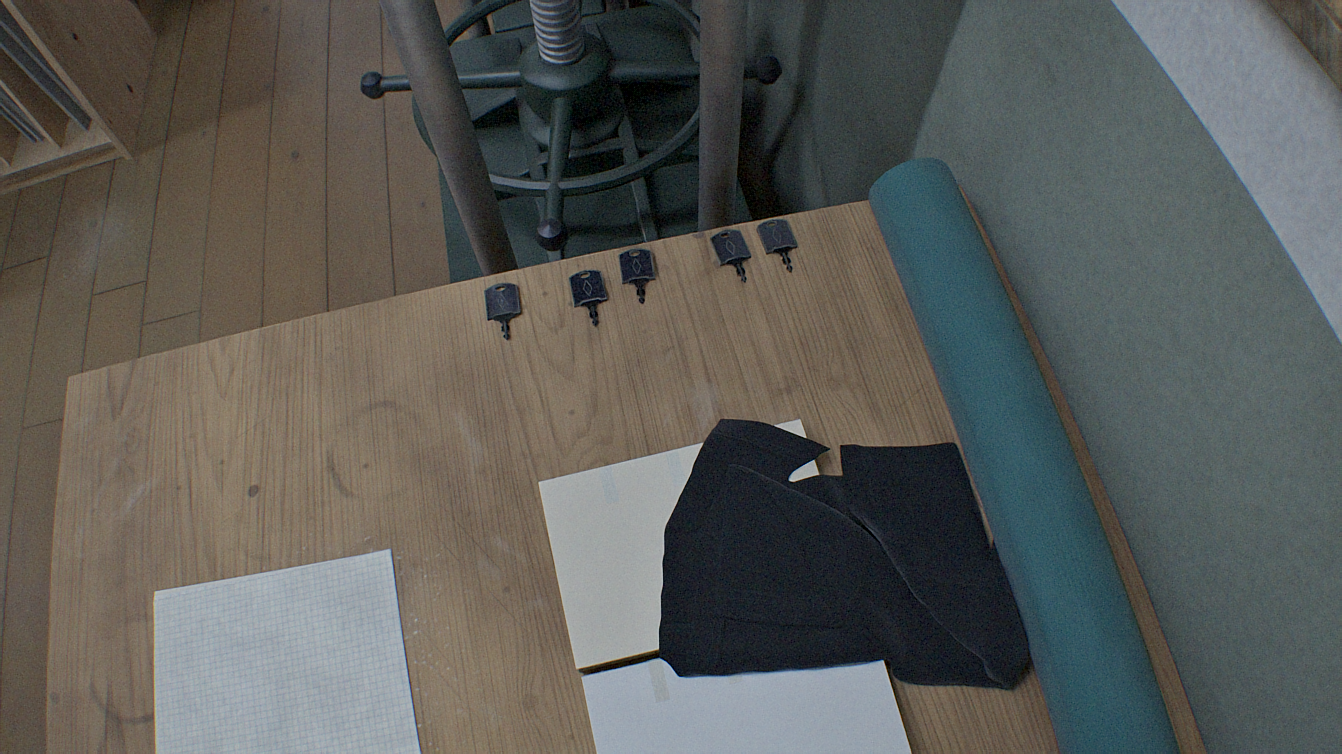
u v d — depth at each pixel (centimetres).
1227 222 44.1
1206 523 51.4
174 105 212.5
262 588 61.2
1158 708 48.6
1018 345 60.8
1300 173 37.6
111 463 66.5
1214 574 51.2
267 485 65.3
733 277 72.9
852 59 98.0
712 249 74.3
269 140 203.8
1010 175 68.6
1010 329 61.3
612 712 55.0
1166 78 46.2
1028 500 55.6
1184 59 44.1
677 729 54.4
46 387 172.7
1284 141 38.1
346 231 188.9
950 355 62.3
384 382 69.3
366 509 64.2
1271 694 46.3
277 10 228.8
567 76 109.0
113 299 183.1
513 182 104.7
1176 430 53.2
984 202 74.4
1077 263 61.5
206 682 57.8
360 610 60.3
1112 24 49.8
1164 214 49.8
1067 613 51.9
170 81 217.4
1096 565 52.7
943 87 76.7
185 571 62.0
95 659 58.7
